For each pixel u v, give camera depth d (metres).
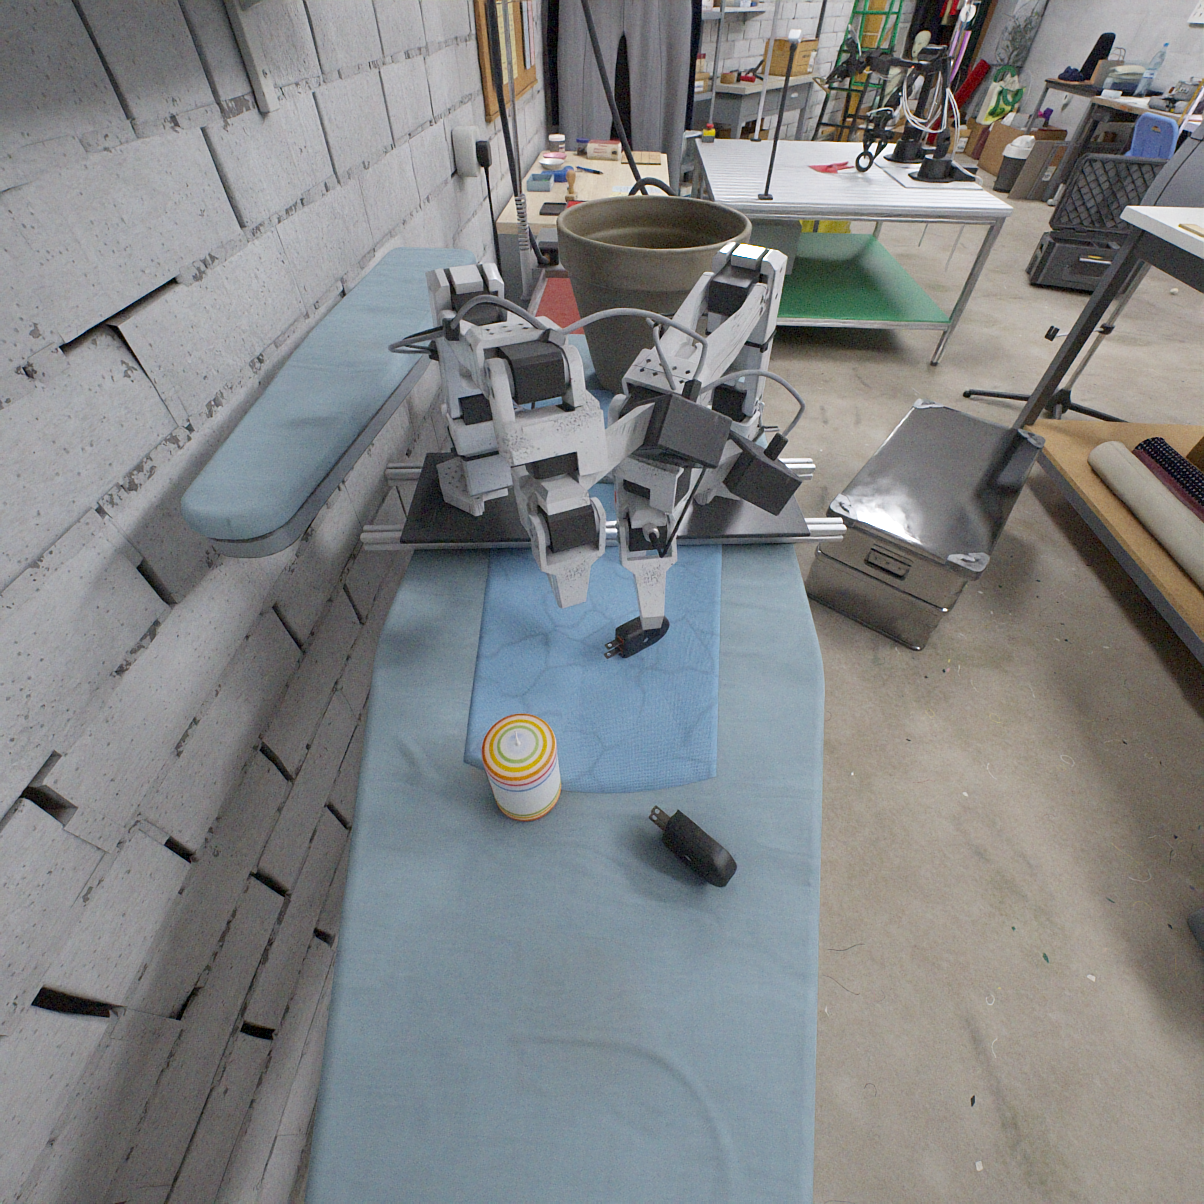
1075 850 1.288
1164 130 3.707
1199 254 1.488
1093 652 1.676
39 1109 0.416
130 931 0.488
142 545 0.482
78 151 0.411
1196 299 3.644
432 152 1.105
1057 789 1.386
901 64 2.579
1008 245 4.367
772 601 0.562
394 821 0.410
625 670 0.502
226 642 0.590
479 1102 0.308
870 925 1.179
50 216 0.393
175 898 0.538
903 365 2.943
